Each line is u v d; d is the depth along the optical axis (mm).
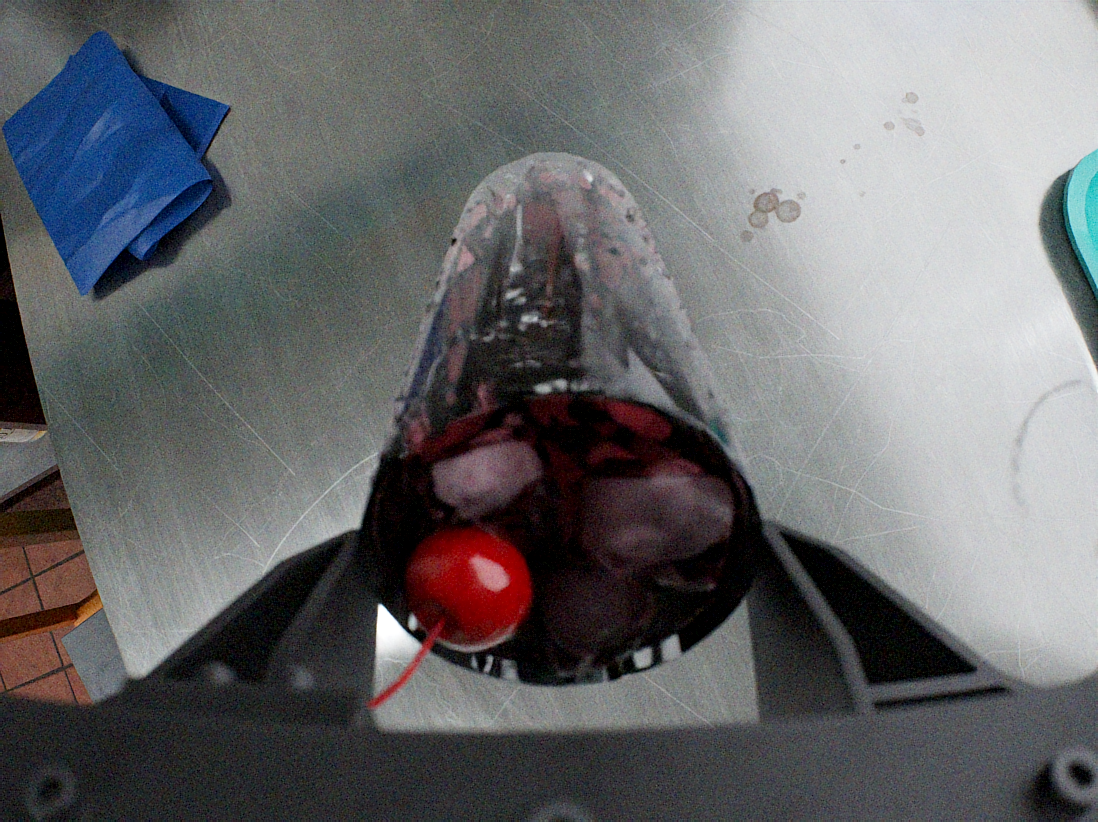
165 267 339
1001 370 281
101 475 336
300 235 330
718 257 302
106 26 360
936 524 281
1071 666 266
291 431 323
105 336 342
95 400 340
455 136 323
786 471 292
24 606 1364
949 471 282
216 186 339
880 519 285
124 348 340
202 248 337
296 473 321
